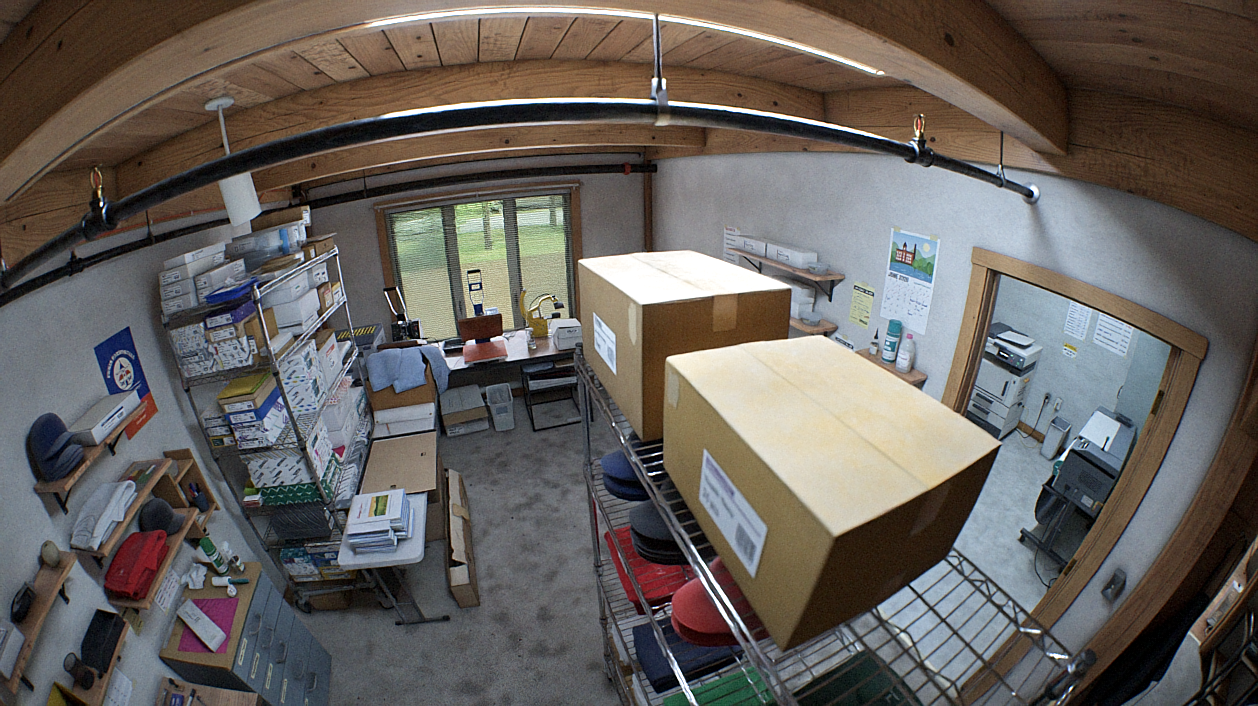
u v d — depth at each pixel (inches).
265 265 61.50
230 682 33.86
